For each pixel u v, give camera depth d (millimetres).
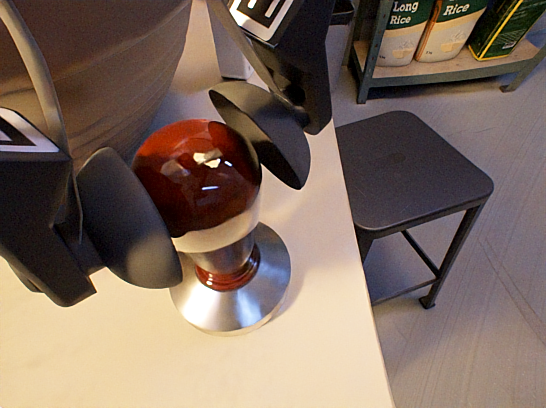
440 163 539
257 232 144
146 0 90
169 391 118
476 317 842
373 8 1465
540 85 1434
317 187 178
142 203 62
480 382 759
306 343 126
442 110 1391
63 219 172
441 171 528
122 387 120
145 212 62
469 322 834
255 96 74
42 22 74
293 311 134
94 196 63
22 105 91
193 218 75
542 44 1611
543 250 958
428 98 1452
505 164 1172
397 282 905
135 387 120
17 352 132
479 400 741
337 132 605
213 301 124
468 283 898
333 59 1369
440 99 1441
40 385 124
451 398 740
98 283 147
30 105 92
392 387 749
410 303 867
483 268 925
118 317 136
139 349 128
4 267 155
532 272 917
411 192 502
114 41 86
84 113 106
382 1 1135
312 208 169
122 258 65
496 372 772
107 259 67
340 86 1557
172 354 126
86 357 128
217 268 108
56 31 76
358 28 1519
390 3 1133
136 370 123
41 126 98
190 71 266
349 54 1614
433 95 1463
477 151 1222
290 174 102
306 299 137
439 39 1318
